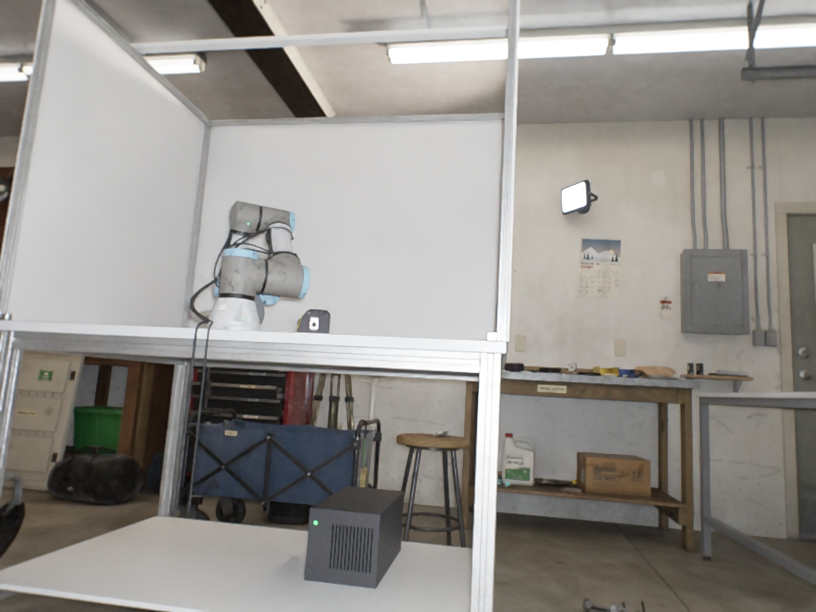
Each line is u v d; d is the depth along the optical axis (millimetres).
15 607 1819
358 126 2326
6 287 1460
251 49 3153
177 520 2103
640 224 3878
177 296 2259
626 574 2547
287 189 2335
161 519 2104
